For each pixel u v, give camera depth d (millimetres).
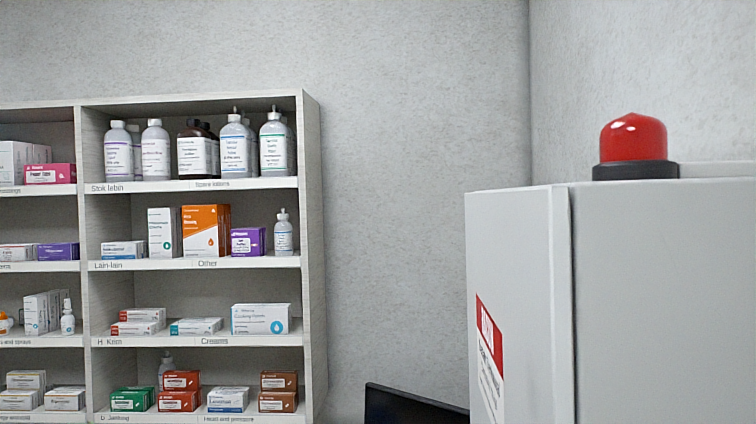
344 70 1465
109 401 1397
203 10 1499
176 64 1511
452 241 1449
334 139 1473
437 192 1449
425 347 1464
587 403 285
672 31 636
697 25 581
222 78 1499
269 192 1487
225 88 1499
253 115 1485
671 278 279
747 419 277
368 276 1474
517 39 1418
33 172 1343
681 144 622
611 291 282
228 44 1494
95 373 1340
